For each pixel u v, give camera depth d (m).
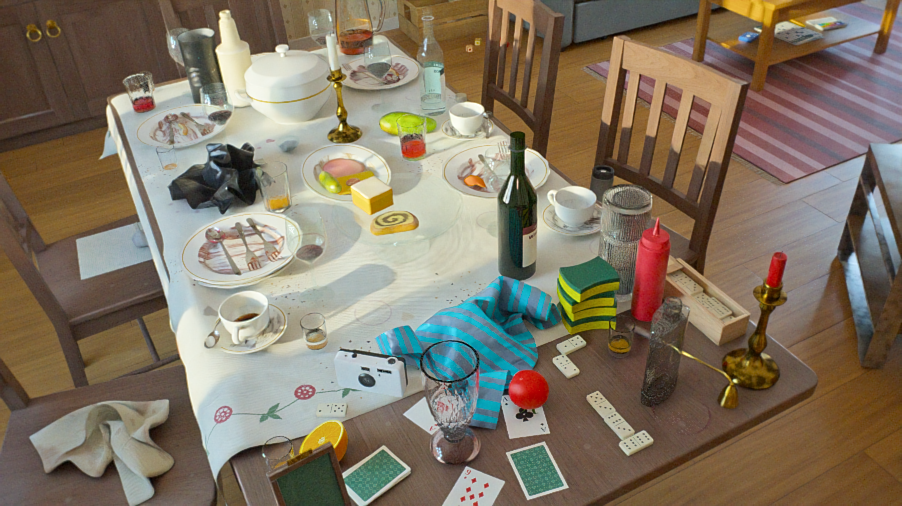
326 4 4.427
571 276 1.308
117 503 1.467
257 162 1.869
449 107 2.083
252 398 1.245
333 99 2.163
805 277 2.623
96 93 3.672
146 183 1.835
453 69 4.163
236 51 2.045
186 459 1.546
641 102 3.746
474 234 1.605
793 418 2.133
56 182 3.382
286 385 1.271
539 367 1.290
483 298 1.334
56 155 3.587
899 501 1.901
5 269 2.871
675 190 2.046
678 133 1.982
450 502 1.084
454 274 1.499
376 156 1.851
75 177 3.410
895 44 4.182
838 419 2.122
